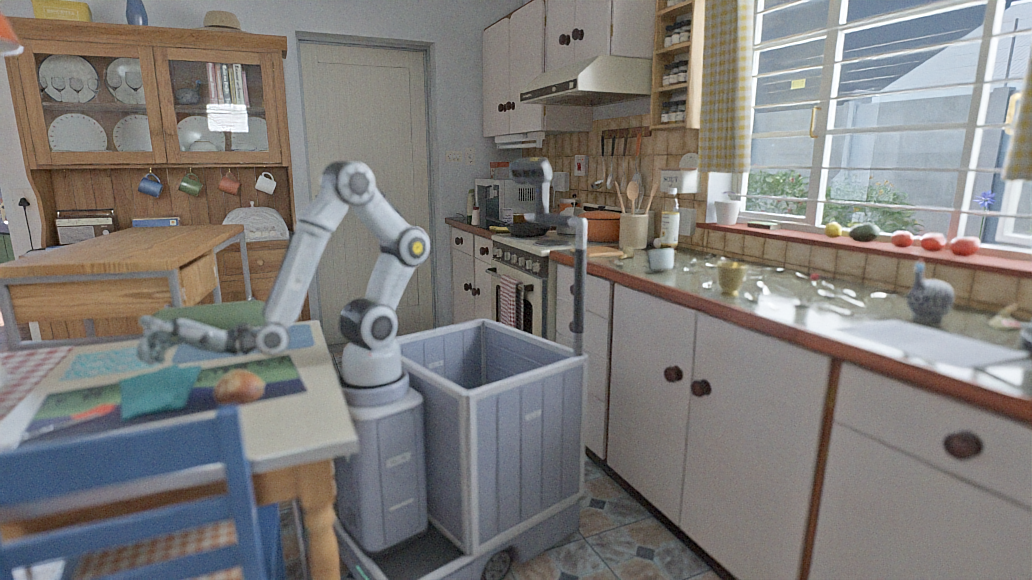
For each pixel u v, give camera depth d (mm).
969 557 1007
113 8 2828
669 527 1924
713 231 2299
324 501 1109
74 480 788
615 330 2037
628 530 1923
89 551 831
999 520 957
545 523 1735
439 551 1560
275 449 1020
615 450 2116
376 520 1497
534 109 3007
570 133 3296
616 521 1972
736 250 2194
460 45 3607
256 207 3113
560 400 1668
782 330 1316
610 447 2147
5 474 749
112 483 810
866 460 1179
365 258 3848
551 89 2504
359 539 1537
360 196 1371
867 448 1175
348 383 1486
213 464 867
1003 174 1322
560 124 2980
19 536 918
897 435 1113
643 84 2424
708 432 1629
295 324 1813
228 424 856
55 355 1508
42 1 2494
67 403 1206
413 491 1554
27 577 1685
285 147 3050
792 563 1387
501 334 2034
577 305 1664
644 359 1888
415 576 1465
